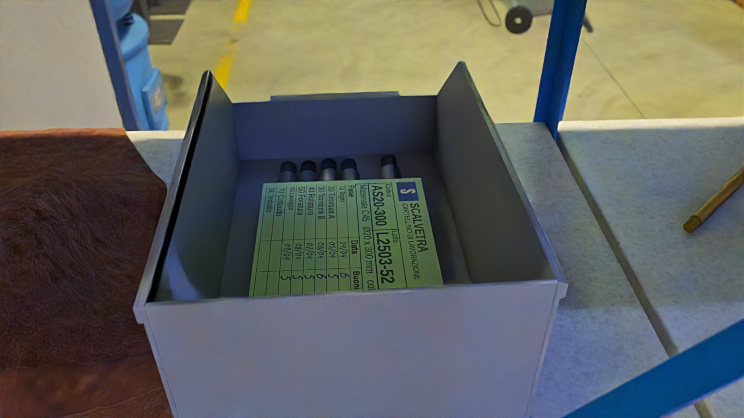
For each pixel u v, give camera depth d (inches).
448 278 20.58
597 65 121.94
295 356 13.28
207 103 19.54
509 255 15.95
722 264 21.46
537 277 13.84
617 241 22.50
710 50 127.48
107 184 21.82
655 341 18.79
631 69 120.51
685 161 26.52
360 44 130.04
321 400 14.25
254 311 12.37
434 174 25.35
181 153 16.44
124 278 20.12
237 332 12.69
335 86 114.94
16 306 16.79
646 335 18.97
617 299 20.16
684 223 23.23
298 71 119.92
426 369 13.89
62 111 77.76
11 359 16.39
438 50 127.62
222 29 136.45
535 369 14.20
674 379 9.76
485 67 121.28
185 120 105.06
